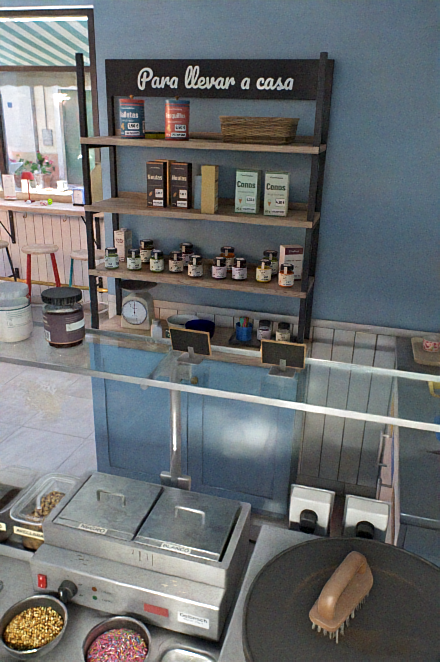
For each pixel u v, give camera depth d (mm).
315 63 2200
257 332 2560
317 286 2546
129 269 2513
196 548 1072
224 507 1187
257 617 895
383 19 2114
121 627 1044
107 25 2408
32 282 5289
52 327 1143
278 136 2123
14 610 1060
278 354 1071
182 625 1046
